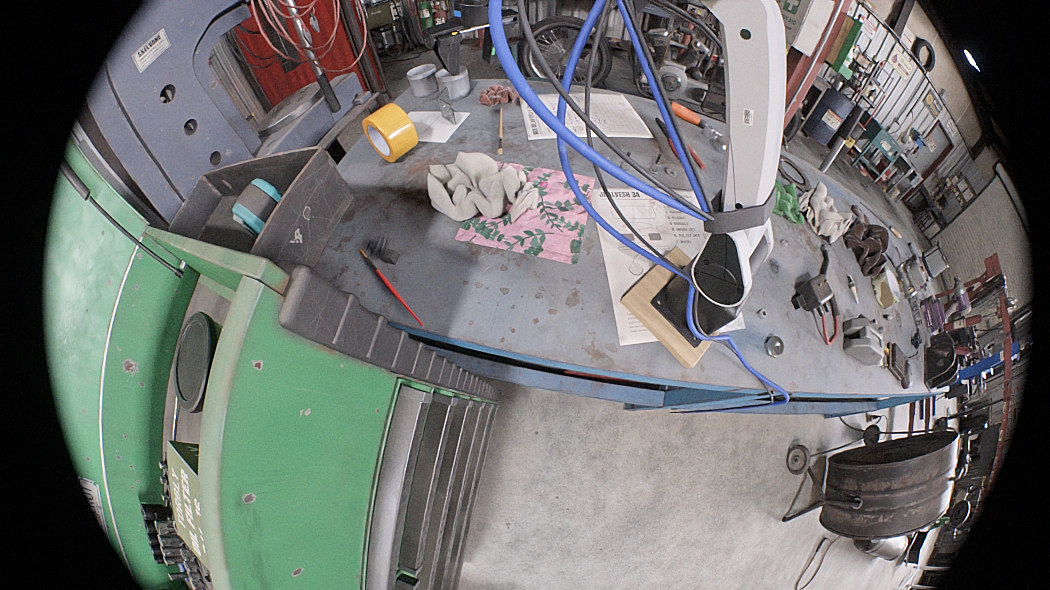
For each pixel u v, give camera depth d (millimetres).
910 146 1352
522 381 793
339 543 148
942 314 261
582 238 423
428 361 321
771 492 912
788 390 325
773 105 114
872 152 2033
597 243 422
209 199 236
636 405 997
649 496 979
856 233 419
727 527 868
